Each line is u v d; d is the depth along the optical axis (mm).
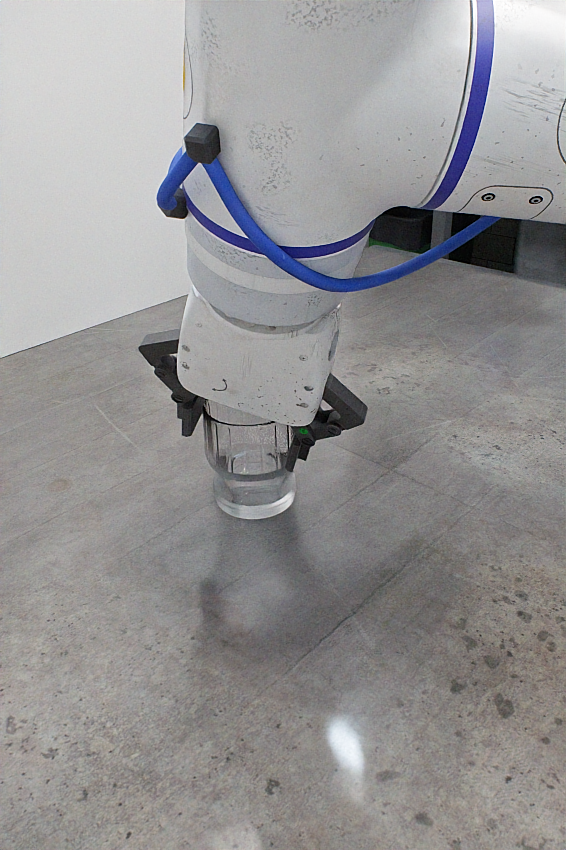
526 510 549
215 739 376
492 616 450
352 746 369
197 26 243
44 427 695
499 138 257
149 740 376
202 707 395
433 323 914
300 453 499
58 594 480
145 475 612
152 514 560
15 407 736
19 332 863
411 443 646
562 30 246
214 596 475
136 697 402
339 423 459
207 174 286
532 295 1003
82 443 664
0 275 819
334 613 457
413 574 488
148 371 806
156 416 708
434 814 334
